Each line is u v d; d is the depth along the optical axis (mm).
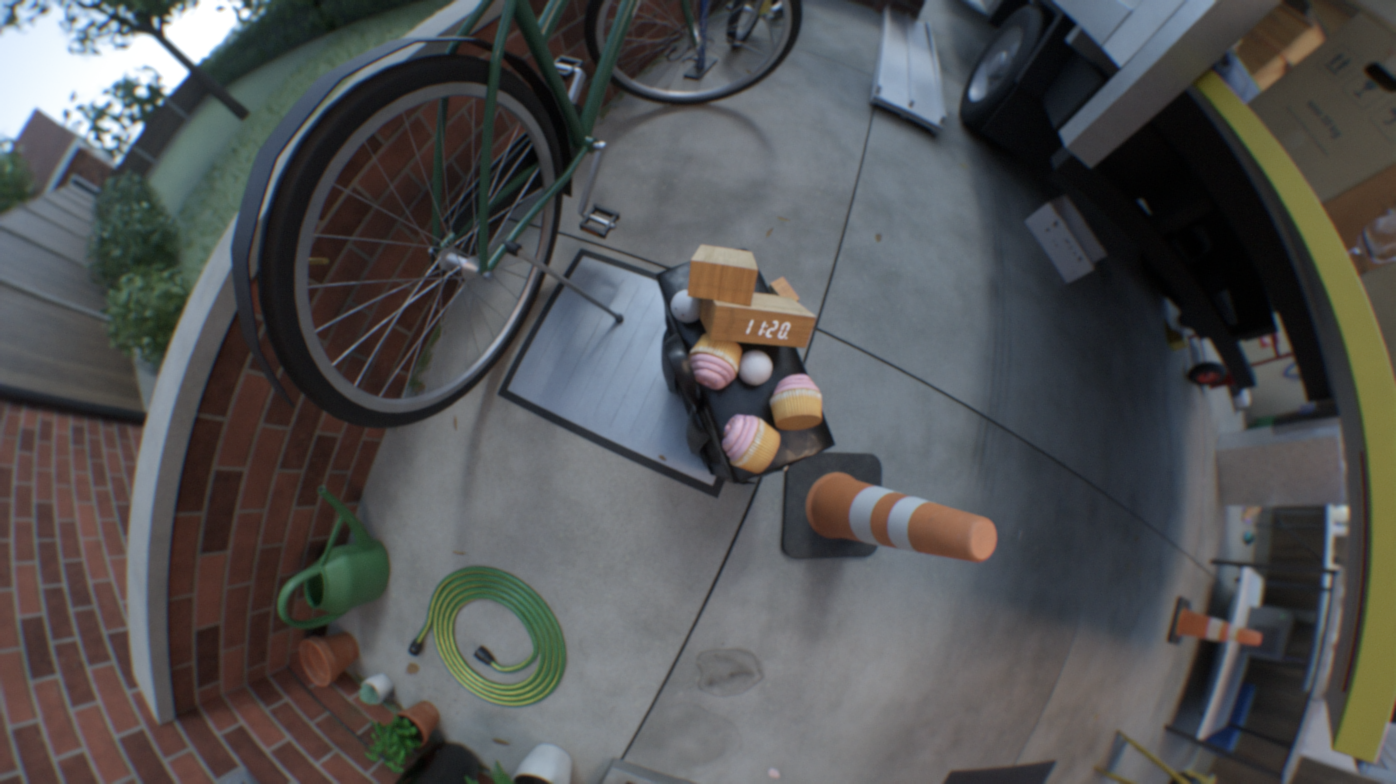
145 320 615
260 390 400
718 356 351
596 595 713
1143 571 658
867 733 620
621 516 752
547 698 651
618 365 821
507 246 528
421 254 688
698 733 635
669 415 796
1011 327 861
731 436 344
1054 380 825
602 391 806
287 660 491
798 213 925
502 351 792
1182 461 747
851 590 712
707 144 987
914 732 611
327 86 150
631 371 816
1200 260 588
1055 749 527
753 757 616
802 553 713
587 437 786
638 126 1010
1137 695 517
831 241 905
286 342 238
